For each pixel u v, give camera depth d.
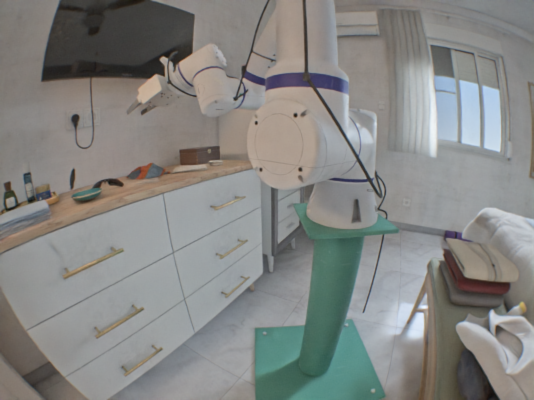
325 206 0.542
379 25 1.632
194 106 1.249
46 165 0.597
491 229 0.744
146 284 0.667
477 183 1.607
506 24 0.614
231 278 1.100
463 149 1.642
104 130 0.810
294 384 0.742
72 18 0.363
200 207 0.854
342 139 0.363
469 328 0.320
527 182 1.179
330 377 0.756
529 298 0.298
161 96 0.619
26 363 0.406
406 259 1.638
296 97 0.324
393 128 1.903
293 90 0.325
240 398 0.686
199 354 0.910
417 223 2.105
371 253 1.793
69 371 0.369
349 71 2.017
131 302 0.614
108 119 0.813
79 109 0.667
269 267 1.611
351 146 0.319
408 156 1.983
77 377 0.388
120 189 0.652
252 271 1.271
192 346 0.955
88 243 0.482
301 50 0.312
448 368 0.332
